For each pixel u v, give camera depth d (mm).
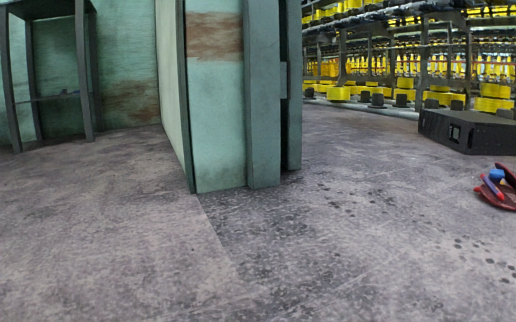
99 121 1537
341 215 499
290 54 635
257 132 598
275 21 545
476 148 860
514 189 533
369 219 477
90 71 1485
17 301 254
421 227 433
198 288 320
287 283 328
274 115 604
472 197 529
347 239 419
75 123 1526
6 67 968
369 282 317
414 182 640
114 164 859
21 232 416
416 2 1786
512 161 778
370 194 585
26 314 238
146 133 1415
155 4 1519
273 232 452
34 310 247
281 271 352
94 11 1345
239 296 308
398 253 370
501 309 227
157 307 284
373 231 436
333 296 300
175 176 734
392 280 315
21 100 1336
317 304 289
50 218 480
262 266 364
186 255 389
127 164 855
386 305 275
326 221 480
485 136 842
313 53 7710
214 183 628
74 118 1516
